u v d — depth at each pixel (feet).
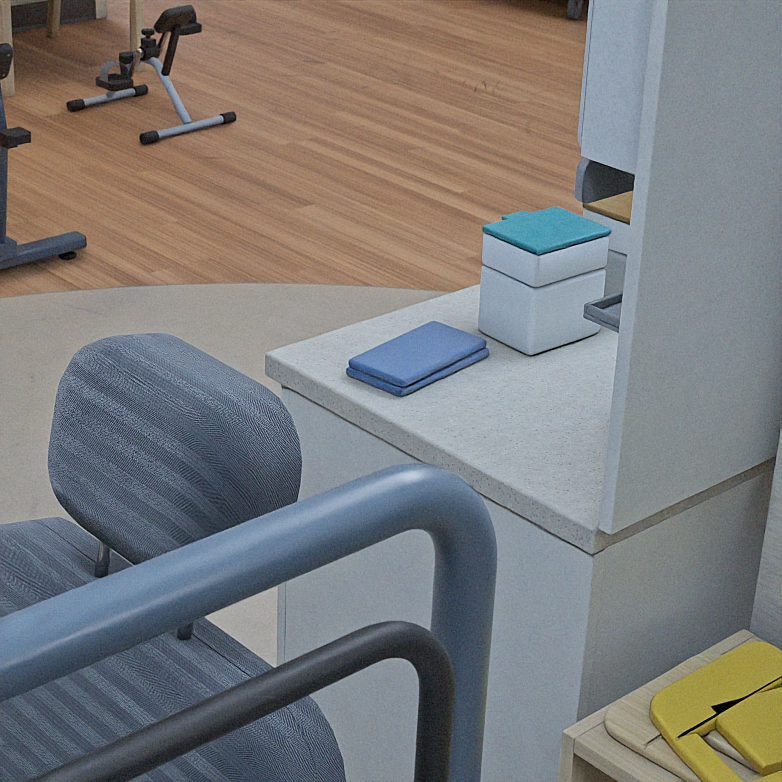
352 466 6.929
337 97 20.562
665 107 5.328
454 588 3.663
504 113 20.269
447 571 3.655
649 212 5.458
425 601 6.811
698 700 5.970
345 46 22.596
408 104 20.428
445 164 18.549
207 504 4.414
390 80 21.286
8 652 2.877
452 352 7.028
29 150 18.416
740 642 6.462
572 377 7.051
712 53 5.391
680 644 6.654
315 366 7.043
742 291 5.968
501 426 6.639
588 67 5.569
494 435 6.571
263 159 18.452
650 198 5.437
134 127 19.247
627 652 6.415
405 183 17.959
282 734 4.431
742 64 5.515
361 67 21.747
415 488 3.432
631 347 5.648
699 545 6.491
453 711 3.588
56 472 4.826
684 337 5.829
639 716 5.964
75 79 20.800
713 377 6.033
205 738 3.093
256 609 10.821
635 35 5.391
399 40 22.972
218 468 4.392
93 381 4.684
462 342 7.118
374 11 24.300
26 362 13.820
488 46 22.889
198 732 3.079
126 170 17.970
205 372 4.626
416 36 23.189
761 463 6.573
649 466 5.959
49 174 17.771
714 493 6.421
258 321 14.711
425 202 17.477
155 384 4.558
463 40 23.107
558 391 6.930
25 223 16.520
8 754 5.000
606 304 6.018
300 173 18.102
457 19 24.092
